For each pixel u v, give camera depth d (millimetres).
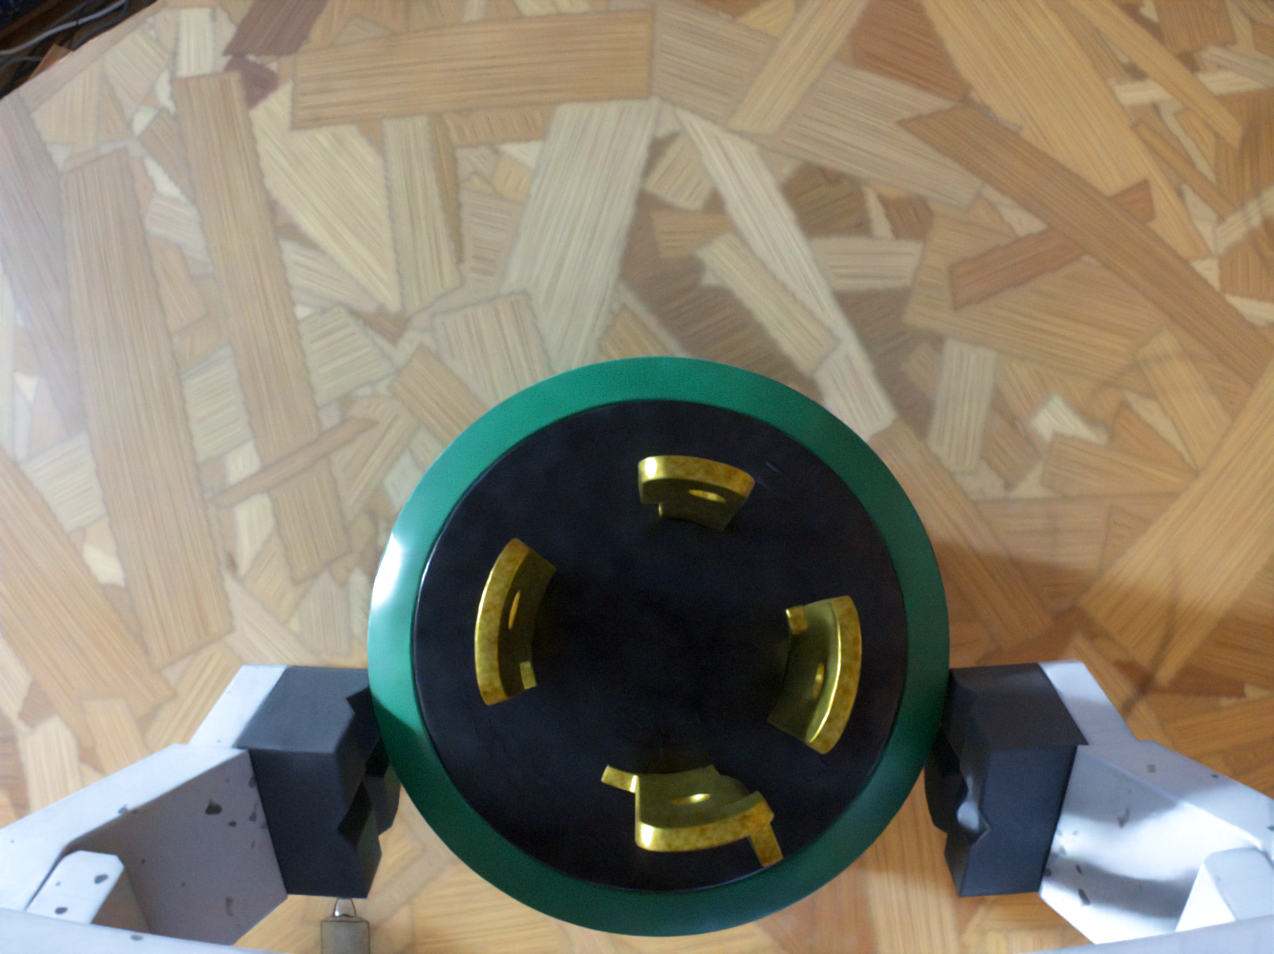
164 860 74
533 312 172
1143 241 175
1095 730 81
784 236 175
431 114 179
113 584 165
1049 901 84
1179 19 184
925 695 90
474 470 93
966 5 183
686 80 180
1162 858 72
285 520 167
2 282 174
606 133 178
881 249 175
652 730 88
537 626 89
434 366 171
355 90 180
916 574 92
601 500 91
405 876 157
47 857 64
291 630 164
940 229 175
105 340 172
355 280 173
